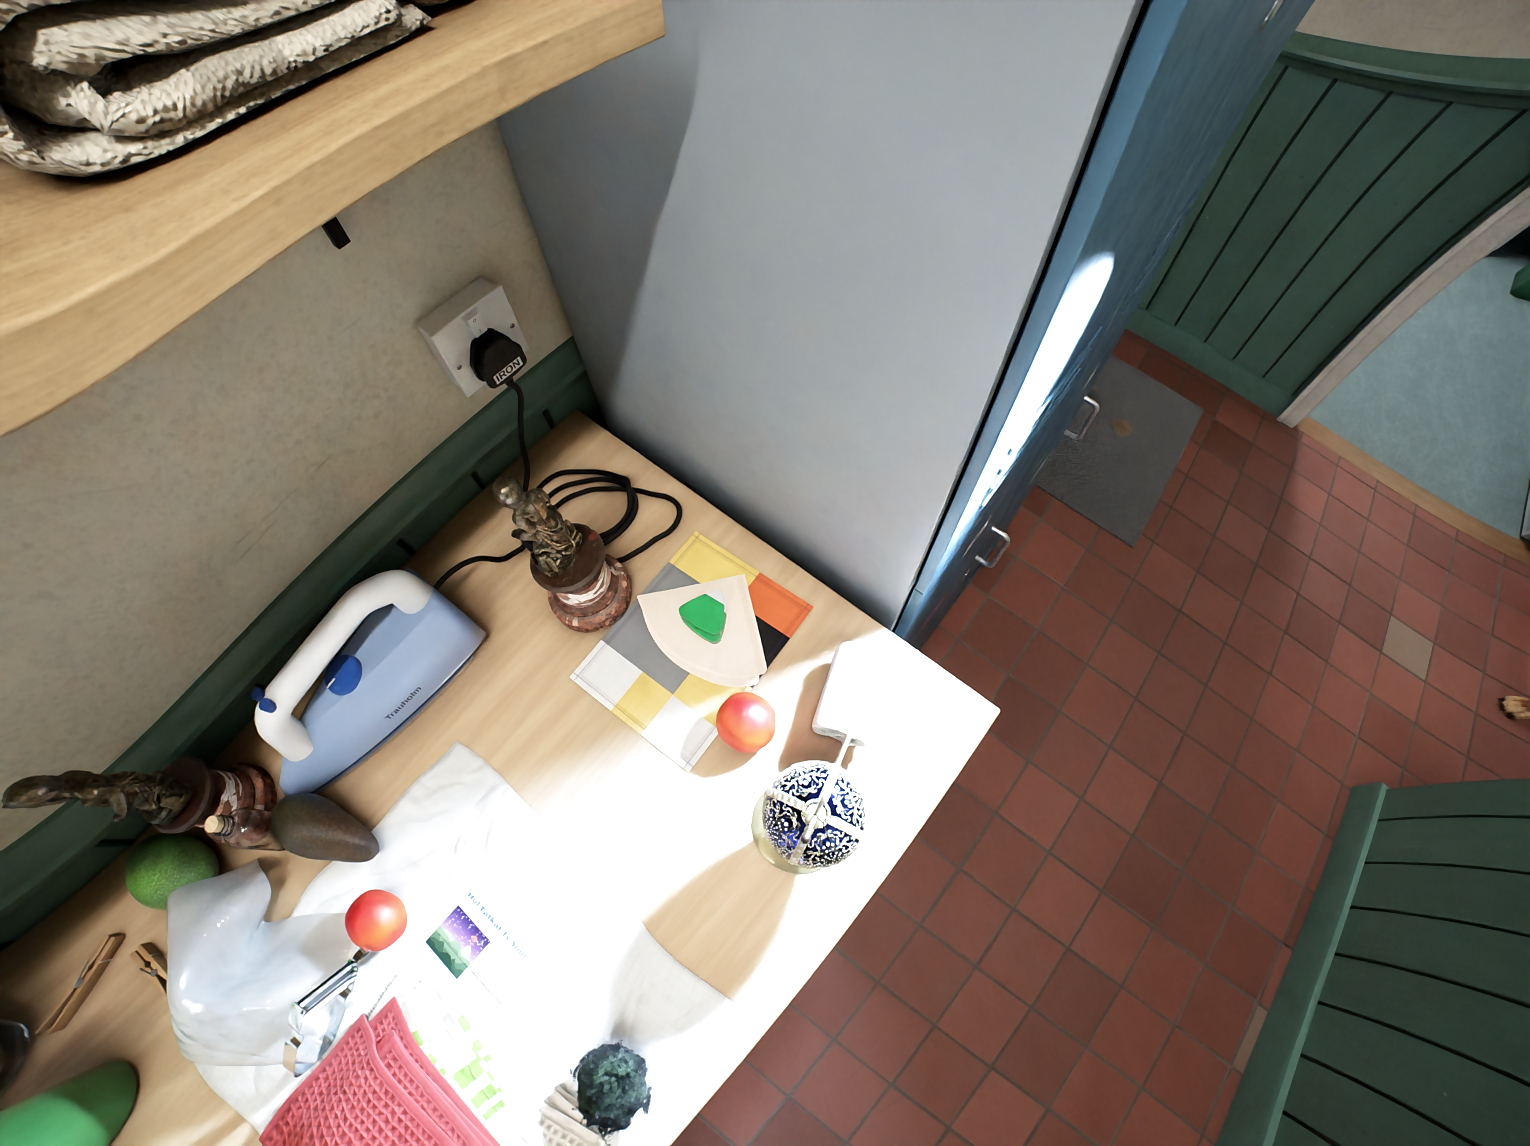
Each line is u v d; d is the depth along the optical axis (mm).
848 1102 1118
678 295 475
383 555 660
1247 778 1384
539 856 545
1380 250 1360
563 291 601
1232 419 1892
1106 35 174
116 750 482
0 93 159
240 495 474
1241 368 1872
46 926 507
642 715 604
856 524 563
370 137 178
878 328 362
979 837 1361
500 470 743
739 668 621
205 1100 444
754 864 542
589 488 720
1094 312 430
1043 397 464
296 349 448
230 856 537
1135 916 1261
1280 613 1576
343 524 590
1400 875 1083
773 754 587
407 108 182
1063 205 237
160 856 478
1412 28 1101
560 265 563
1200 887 1276
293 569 564
